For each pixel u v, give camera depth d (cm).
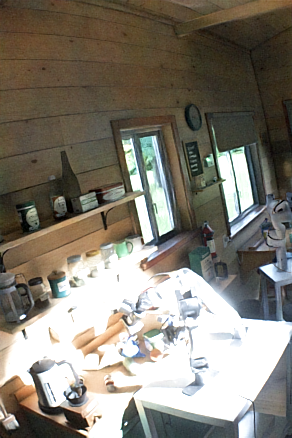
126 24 240.7
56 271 164.5
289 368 177.8
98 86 215.9
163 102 271.7
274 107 460.7
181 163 282.7
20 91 169.9
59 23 190.0
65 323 184.9
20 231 161.6
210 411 126.3
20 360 162.0
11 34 163.7
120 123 227.5
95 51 214.1
